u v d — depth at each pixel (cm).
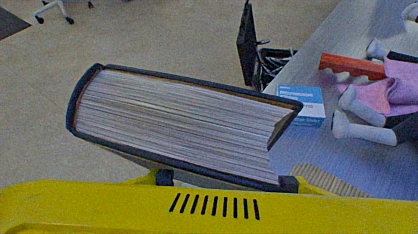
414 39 61.6
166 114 15.6
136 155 14.5
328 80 54.4
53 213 9.1
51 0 251.1
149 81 16.5
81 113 16.2
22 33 236.3
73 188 11.1
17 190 10.6
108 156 146.3
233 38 213.9
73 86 186.2
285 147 44.4
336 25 67.3
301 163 41.9
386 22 66.8
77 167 142.8
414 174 40.1
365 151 43.1
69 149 150.8
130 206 9.8
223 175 13.7
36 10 263.5
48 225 8.5
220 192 11.2
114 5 262.3
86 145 152.0
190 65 194.3
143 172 138.7
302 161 42.5
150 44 214.7
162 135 15.2
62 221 8.7
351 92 45.0
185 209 9.7
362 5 72.8
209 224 8.7
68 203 9.9
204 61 196.5
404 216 9.7
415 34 62.8
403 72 49.0
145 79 16.5
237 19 232.6
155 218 9.0
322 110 45.4
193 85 16.3
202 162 14.6
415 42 60.9
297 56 60.0
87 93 16.7
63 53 213.1
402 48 59.8
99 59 205.3
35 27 242.1
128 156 16.9
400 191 38.5
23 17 255.4
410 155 42.2
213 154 14.6
